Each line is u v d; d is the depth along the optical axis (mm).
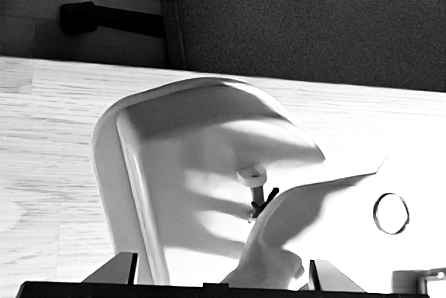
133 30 1256
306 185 303
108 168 342
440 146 646
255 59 909
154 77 568
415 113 644
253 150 317
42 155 528
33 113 531
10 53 1259
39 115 532
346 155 613
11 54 1259
